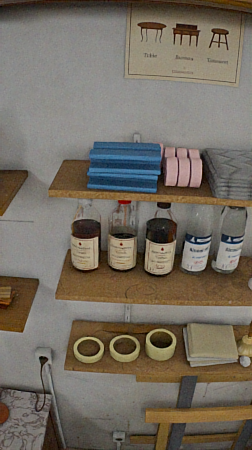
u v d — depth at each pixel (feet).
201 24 2.717
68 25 2.747
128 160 2.786
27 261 3.954
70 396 5.261
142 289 3.297
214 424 5.698
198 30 2.744
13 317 3.503
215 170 2.800
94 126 3.196
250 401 5.328
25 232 3.765
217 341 3.894
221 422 5.667
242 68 2.895
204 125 3.169
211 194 2.798
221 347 3.820
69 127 3.203
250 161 2.848
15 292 3.830
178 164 2.797
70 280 3.358
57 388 5.160
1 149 3.310
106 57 2.888
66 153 3.327
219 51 2.827
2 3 2.298
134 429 5.772
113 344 3.924
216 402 5.309
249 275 3.525
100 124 3.186
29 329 4.503
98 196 2.765
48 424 4.947
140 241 3.792
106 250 3.856
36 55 2.875
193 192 2.812
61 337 4.556
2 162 3.376
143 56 2.873
